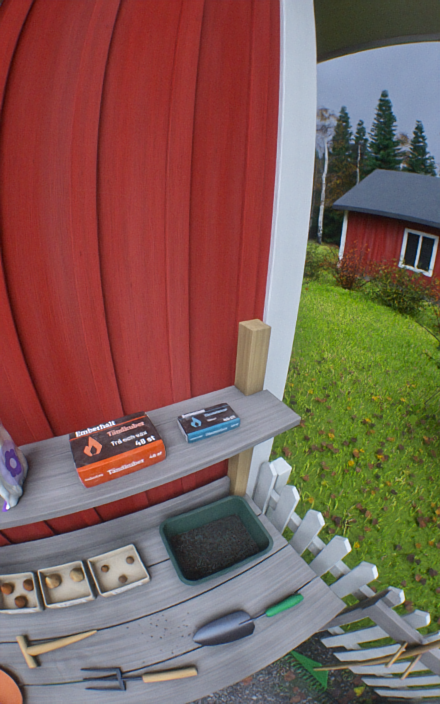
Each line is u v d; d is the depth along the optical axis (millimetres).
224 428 489
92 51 196
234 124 398
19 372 389
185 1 183
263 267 595
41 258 349
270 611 462
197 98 339
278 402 582
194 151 394
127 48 225
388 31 386
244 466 742
